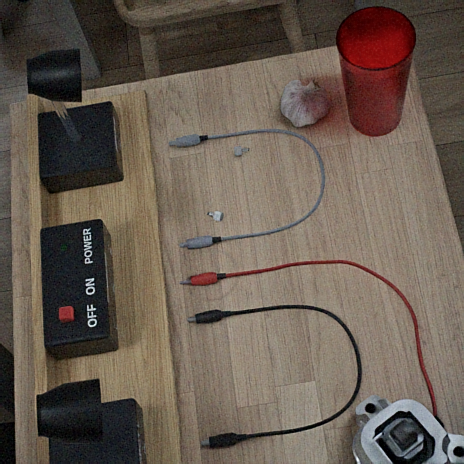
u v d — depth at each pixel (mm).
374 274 1037
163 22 1818
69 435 814
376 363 997
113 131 1104
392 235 1059
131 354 1022
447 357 990
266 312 1037
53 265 1030
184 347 1031
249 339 1026
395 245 1053
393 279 1036
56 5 2076
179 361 1025
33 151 1116
